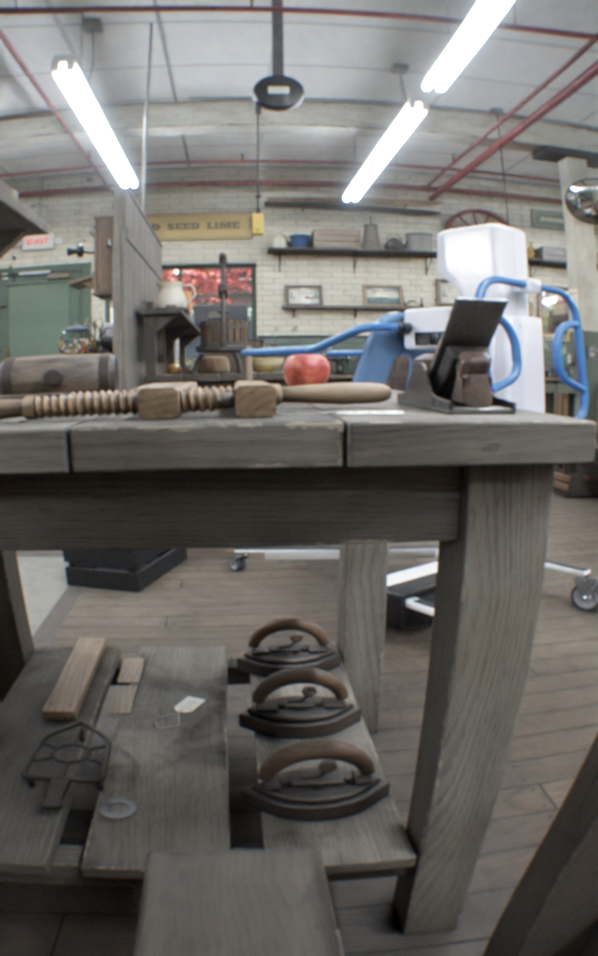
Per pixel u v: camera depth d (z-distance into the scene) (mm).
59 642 1622
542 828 840
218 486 493
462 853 597
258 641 1068
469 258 1551
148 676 1058
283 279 6420
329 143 5298
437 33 3049
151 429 435
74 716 894
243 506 498
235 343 3000
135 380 2914
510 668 536
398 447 445
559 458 457
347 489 501
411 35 3090
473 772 564
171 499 492
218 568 2291
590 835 303
